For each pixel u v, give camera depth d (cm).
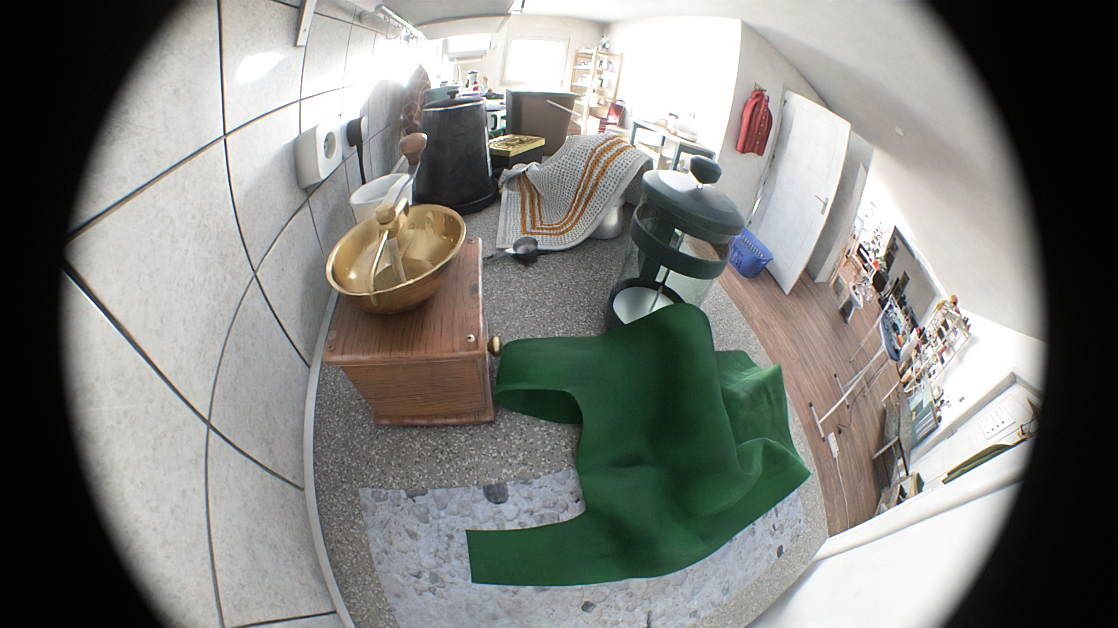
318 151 18.3
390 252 17.6
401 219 20.8
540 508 21.3
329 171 22.7
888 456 63.5
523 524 20.1
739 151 167.9
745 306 186.3
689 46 137.6
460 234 18.2
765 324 176.6
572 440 26.1
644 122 209.8
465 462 23.5
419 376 20.0
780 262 210.8
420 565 15.5
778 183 186.9
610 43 249.9
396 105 54.4
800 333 176.9
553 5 162.2
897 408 114.0
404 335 17.8
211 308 6.7
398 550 15.9
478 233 46.2
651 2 100.7
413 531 17.7
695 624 10.9
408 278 20.9
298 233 22.0
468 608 13.2
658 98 222.5
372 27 16.4
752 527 18.7
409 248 21.9
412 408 23.5
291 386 19.5
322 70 12.3
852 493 71.5
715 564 16.4
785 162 166.4
